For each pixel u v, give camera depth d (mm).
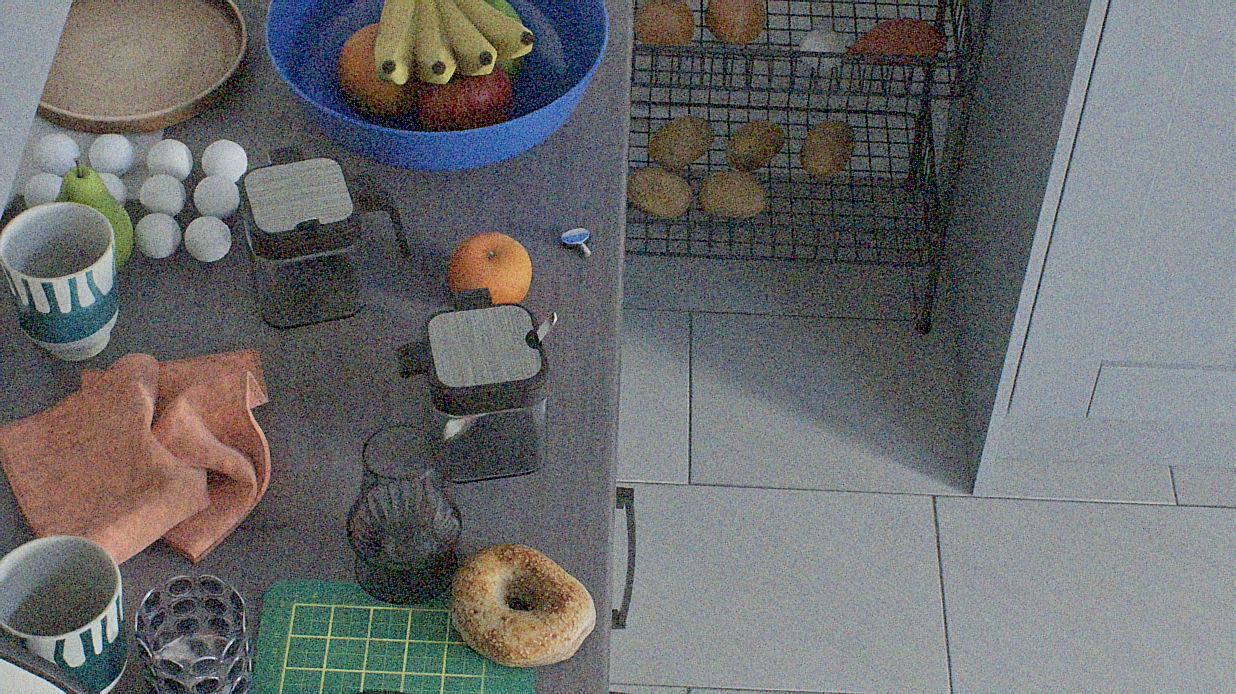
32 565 1342
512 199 1704
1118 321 2469
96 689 1339
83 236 1558
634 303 2904
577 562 1458
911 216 3037
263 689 1378
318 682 1383
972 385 2717
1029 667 2513
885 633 2541
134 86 1775
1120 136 2254
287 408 1547
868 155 2925
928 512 2668
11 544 1456
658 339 2859
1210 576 2611
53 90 1768
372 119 1756
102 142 1687
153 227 1625
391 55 1633
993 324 2588
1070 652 2529
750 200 2792
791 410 2779
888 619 2555
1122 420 2669
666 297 2913
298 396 1555
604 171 1729
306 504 1487
